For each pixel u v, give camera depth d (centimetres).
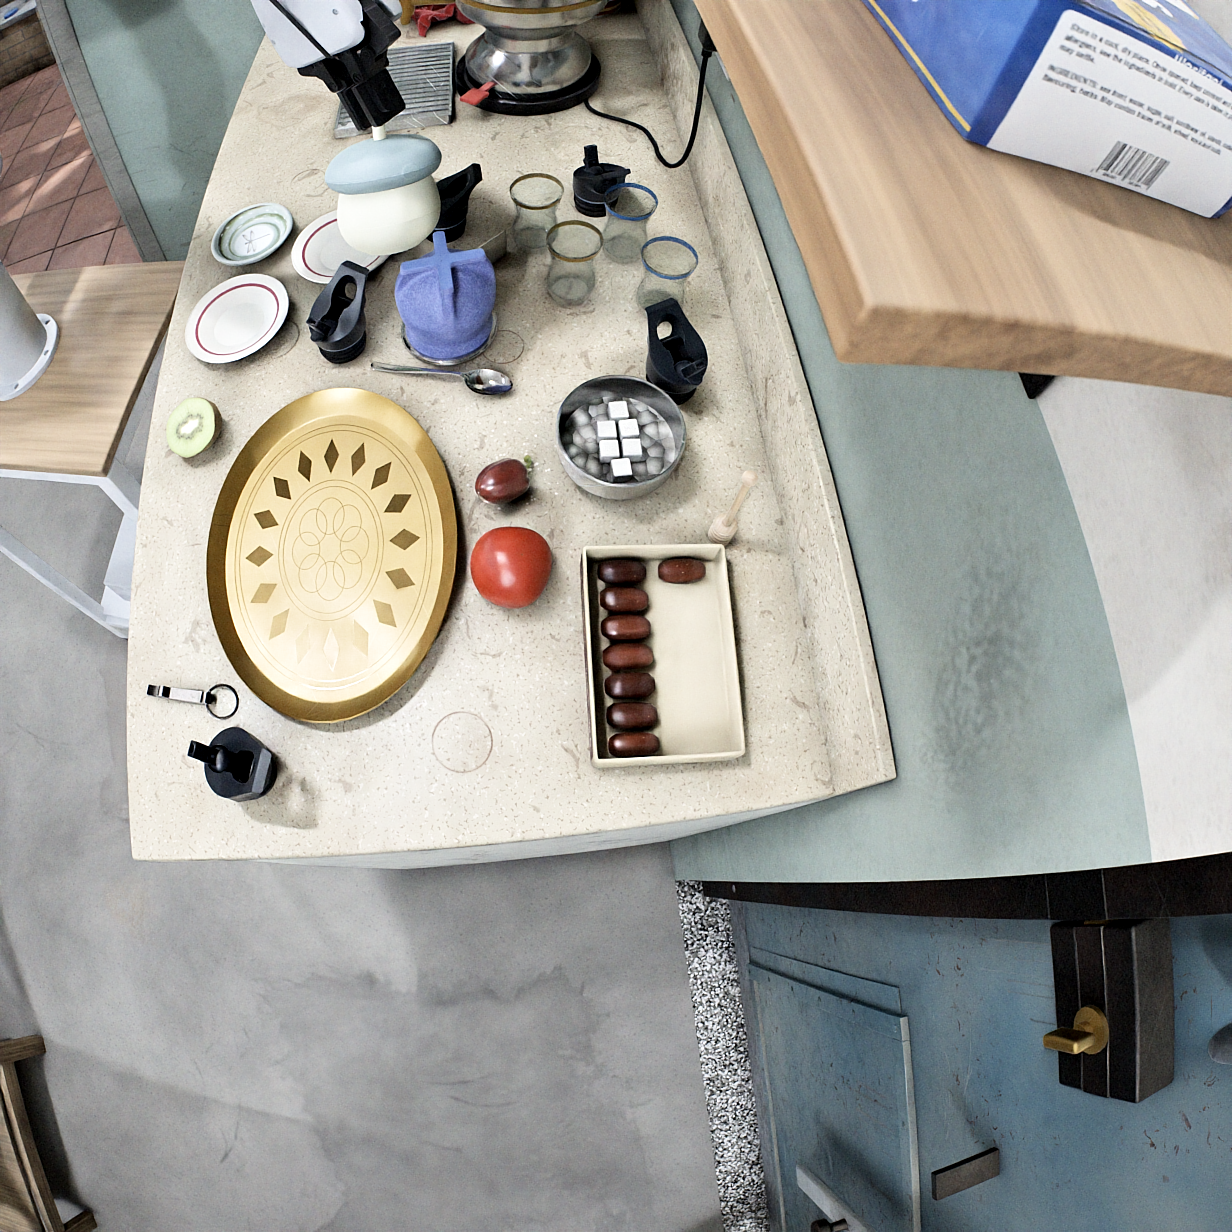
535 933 140.4
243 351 67.8
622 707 61.5
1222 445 22.8
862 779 57.2
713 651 65.4
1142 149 14.4
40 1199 88.1
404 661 62.1
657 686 64.0
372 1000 132.5
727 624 64.0
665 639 65.2
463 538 66.2
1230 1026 26.6
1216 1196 25.5
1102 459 30.3
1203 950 32.7
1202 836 24.9
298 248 72.1
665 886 145.8
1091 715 32.8
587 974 139.0
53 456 69.0
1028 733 38.2
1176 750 26.8
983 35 12.9
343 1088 125.9
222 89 100.3
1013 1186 48.3
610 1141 128.8
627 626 63.4
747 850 95.2
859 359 14.7
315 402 67.0
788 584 68.3
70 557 150.0
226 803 57.2
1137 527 28.6
